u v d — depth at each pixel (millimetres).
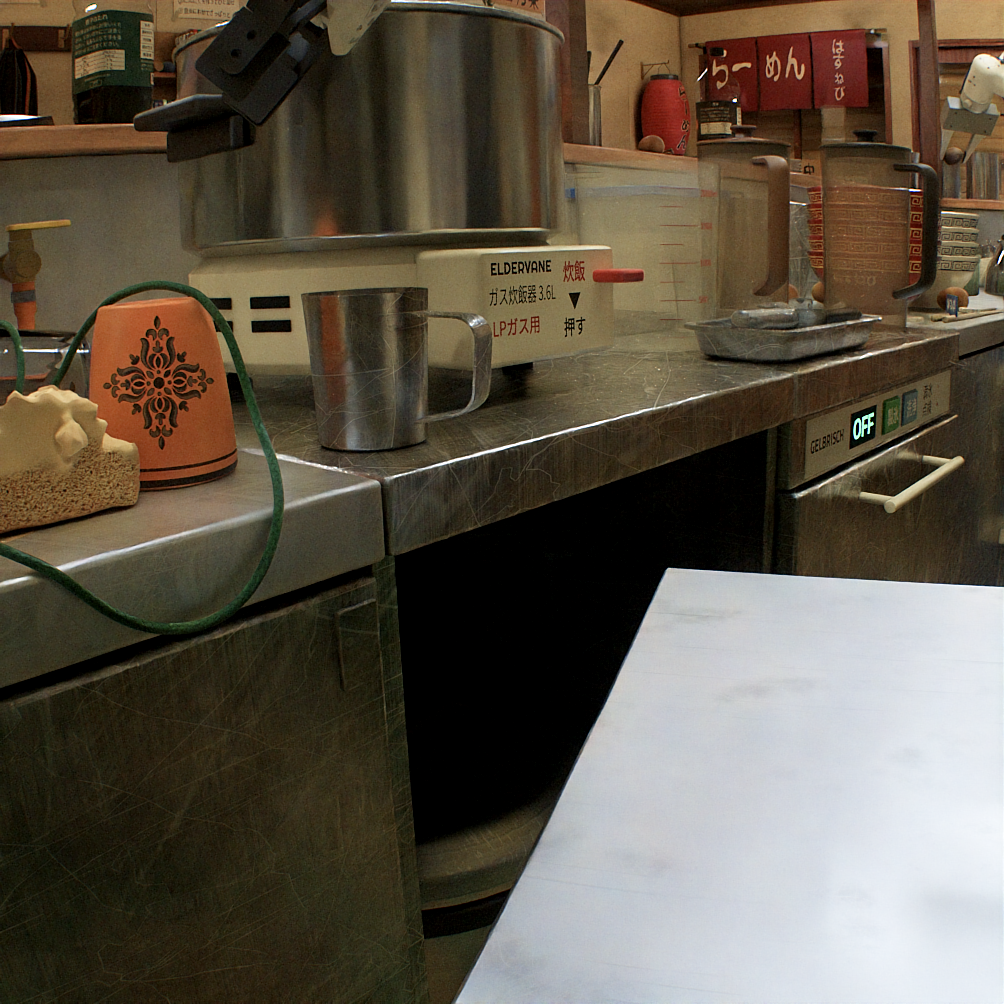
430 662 1132
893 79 4886
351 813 481
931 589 456
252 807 433
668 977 216
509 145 652
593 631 957
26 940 348
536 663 1018
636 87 5433
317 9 456
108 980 381
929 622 416
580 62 1446
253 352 665
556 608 984
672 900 245
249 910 438
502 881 739
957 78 4811
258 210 630
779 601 451
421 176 622
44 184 877
